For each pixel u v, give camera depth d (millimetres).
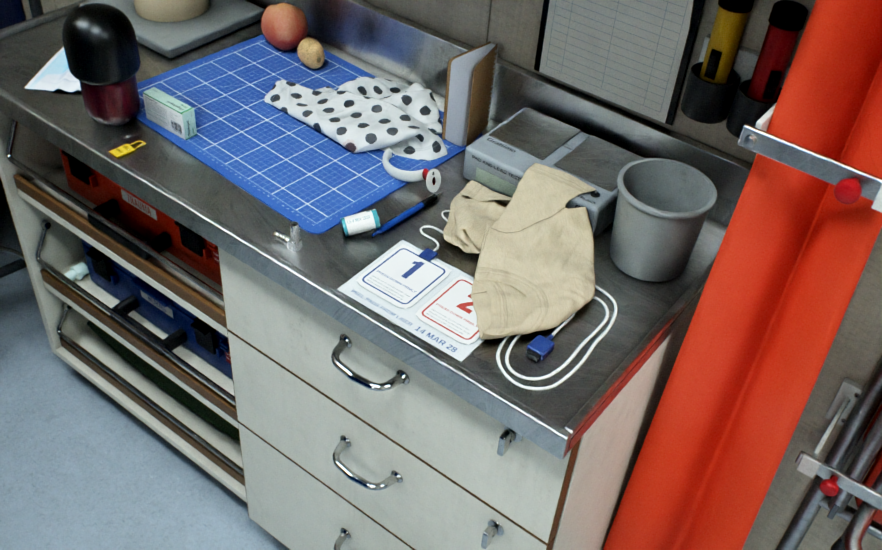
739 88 1159
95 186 1630
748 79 1195
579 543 1317
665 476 1312
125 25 1296
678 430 1246
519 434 1076
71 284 1766
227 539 1779
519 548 1203
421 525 1333
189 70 1528
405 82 1553
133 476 1871
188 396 1822
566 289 1145
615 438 1188
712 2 1186
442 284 1175
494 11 1405
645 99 1299
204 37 1590
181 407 1886
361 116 1408
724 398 1216
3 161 1668
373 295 1150
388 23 1518
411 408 1195
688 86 1194
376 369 1201
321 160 1360
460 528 1270
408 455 1258
